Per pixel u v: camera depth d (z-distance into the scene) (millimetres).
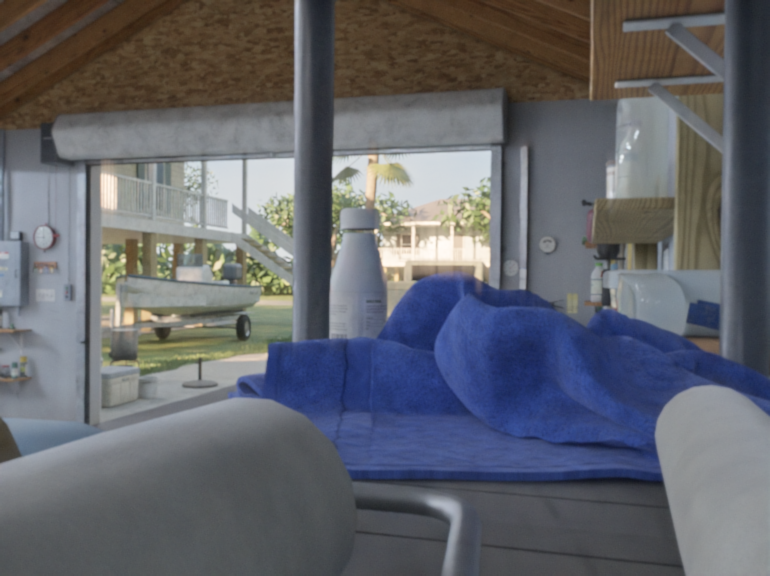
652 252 2300
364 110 5692
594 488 297
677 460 218
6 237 7069
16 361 7053
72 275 6872
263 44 6326
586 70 5405
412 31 5971
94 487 111
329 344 456
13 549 91
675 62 930
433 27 5924
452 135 5571
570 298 5650
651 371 370
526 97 5731
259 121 5922
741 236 600
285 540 140
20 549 92
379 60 6048
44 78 6884
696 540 157
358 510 265
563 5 4266
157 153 6299
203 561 116
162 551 109
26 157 6997
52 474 111
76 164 6847
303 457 163
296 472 157
